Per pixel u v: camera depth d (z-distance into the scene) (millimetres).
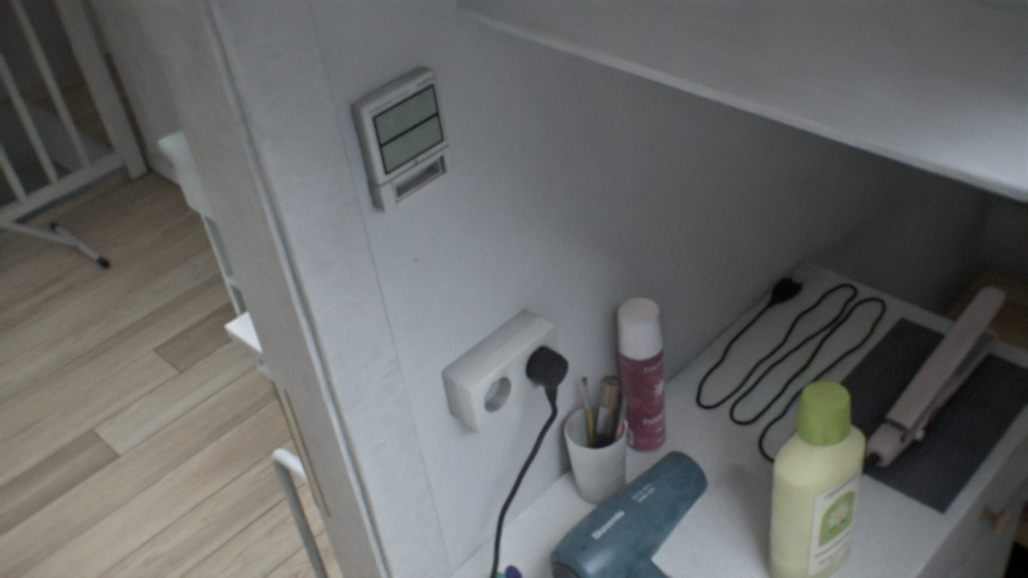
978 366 1373
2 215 3304
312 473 1102
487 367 1056
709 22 738
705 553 1196
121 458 2551
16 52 4126
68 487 2494
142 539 2347
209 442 2561
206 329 2902
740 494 1256
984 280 2050
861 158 1598
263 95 767
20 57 4145
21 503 2470
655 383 1251
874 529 1197
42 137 4219
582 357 1242
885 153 687
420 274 983
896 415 1267
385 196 886
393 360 980
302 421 1034
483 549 1234
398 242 946
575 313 1196
